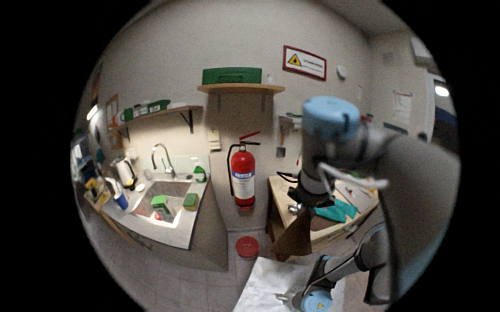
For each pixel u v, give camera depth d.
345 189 0.657
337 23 0.313
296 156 0.812
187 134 0.581
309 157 0.122
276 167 0.817
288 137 0.732
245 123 0.637
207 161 0.680
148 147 0.523
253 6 0.237
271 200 0.925
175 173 0.596
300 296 0.133
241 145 0.568
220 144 0.660
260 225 1.133
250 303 0.156
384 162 0.053
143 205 0.355
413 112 0.277
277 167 0.819
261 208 0.992
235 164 0.568
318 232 0.396
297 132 0.729
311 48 0.466
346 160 0.092
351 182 0.067
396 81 0.340
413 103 0.248
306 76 0.565
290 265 0.332
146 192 0.412
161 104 0.349
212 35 0.329
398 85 0.338
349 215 0.455
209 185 0.677
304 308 0.077
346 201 0.563
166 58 0.306
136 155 0.488
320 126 0.085
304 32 0.396
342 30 0.353
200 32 0.290
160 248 0.294
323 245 0.728
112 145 0.338
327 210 0.480
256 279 0.268
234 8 0.226
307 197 0.179
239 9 0.240
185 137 0.585
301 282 0.245
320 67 0.535
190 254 0.323
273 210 1.042
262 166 0.790
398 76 0.290
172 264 0.499
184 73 0.409
